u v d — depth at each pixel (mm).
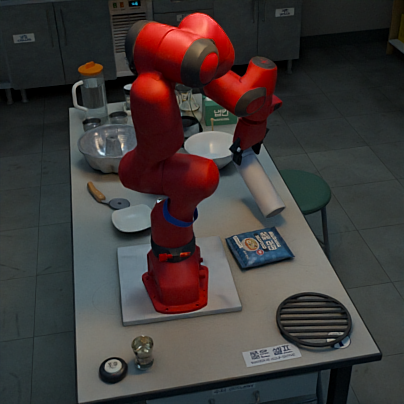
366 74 4759
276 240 1831
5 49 4248
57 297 2827
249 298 1684
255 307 1654
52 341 2605
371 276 2864
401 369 2416
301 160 3742
